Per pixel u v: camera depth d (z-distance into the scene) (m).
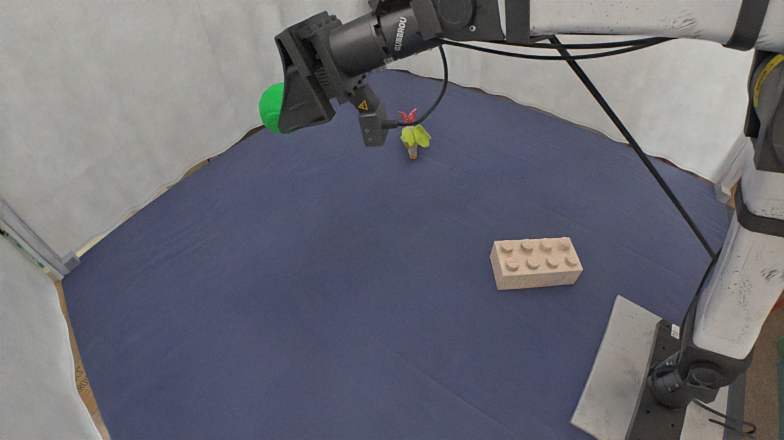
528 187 0.608
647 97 0.610
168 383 0.376
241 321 0.445
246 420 0.347
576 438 0.305
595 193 0.586
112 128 0.528
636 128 0.672
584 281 0.453
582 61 0.666
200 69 0.627
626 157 0.667
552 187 0.605
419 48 0.284
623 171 0.631
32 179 0.436
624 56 0.593
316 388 0.376
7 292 0.318
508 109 0.832
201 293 0.481
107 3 0.410
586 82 0.286
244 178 0.685
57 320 0.413
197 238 0.568
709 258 0.451
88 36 0.415
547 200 0.580
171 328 0.437
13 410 0.206
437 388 0.369
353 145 0.741
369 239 0.542
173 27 0.535
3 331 0.271
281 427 0.342
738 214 0.163
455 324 0.427
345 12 0.874
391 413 0.351
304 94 0.316
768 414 0.775
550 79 0.756
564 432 0.312
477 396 0.357
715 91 0.488
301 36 0.270
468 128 0.767
